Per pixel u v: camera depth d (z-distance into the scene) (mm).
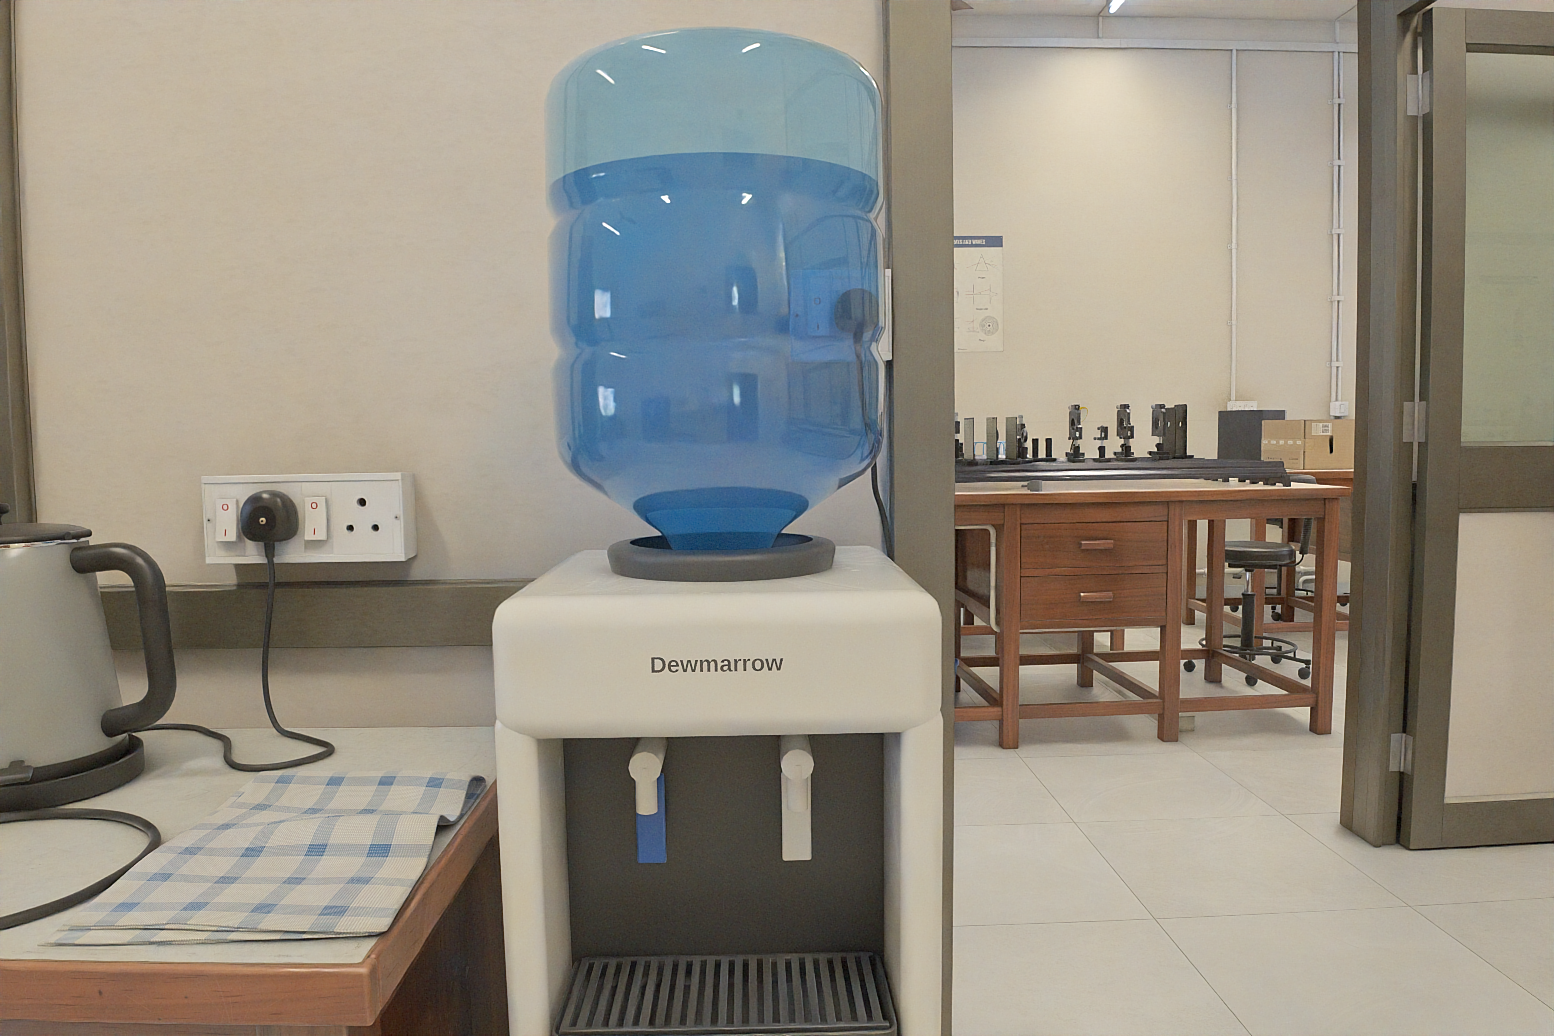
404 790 827
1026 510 3558
